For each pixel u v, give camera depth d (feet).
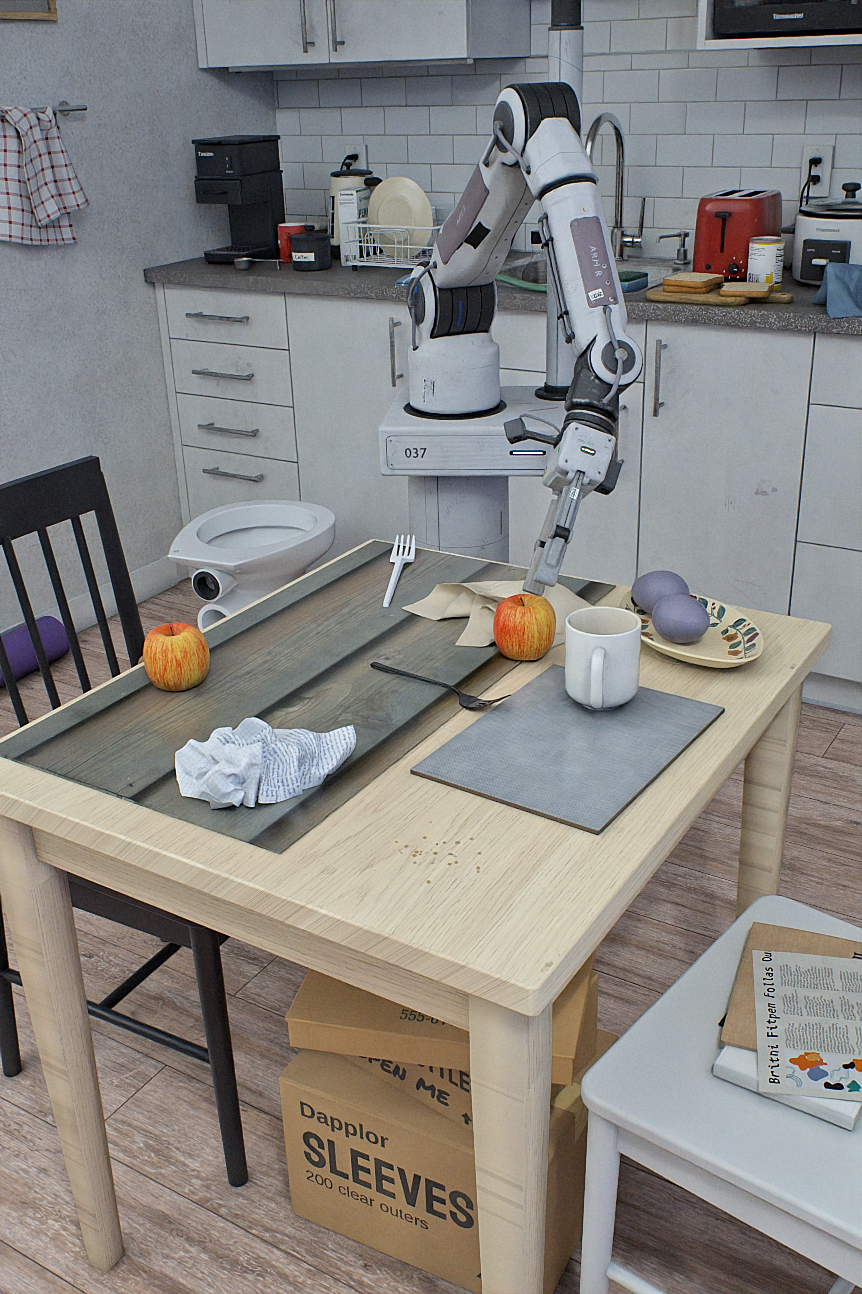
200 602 12.080
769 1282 5.218
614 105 10.657
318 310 10.655
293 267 10.955
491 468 6.493
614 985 6.916
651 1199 5.616
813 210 9.122
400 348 10.363
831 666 9.391
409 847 3.848
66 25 10.160
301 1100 5.264
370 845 3.864
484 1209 3.820
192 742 4.301
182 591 12.350
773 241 9.053
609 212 11.022
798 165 10.062
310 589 5.746
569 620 4.543
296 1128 5.353
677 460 9.434
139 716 4.667
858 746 9.195
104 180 10.799
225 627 5.386
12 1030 6.310
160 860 3.888
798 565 9.236
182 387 11.793
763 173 10.225
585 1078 4.244
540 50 10.817
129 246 11.182
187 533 10.117
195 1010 6.841
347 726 4.242
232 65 11.255
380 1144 5.132
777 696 4.705
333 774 4.240
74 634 6.211
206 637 5.297
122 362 11.382
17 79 9.872
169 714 4.674
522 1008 3.290
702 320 8.822
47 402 10.748
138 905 5.286
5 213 9.869
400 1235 5.299
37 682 10.601
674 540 9.691
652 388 9.328
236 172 11.011
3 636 10.563
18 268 10.228
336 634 5.282
